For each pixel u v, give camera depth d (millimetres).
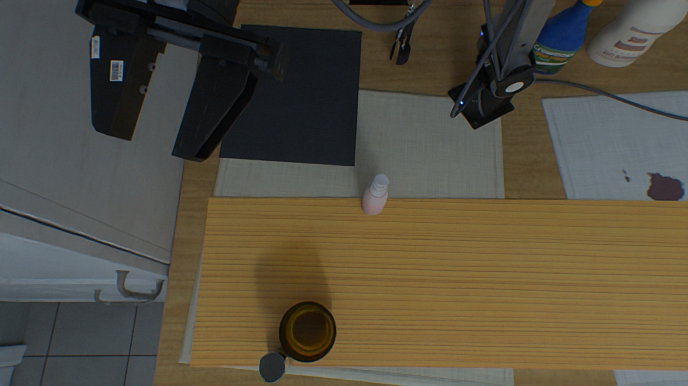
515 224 666
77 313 1598
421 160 703
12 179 329
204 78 270
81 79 417
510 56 563
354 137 712
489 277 638
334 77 751
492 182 691
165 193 627
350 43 776
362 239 655
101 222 455
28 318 1587
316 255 646
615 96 741
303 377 591
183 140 269
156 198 595
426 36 789
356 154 706
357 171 695
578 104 742
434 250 650
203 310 617
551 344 607
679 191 690
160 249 609
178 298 625
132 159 523
